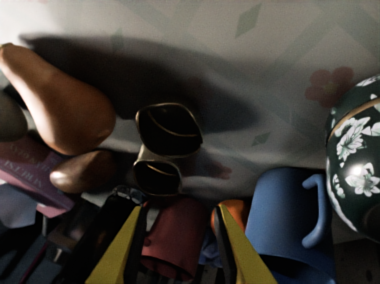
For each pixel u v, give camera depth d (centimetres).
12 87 29.0
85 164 30.3
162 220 33.1
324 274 22.0
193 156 28.2
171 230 31.6
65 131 20.6
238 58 18.1
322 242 19.7
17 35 22.9
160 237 31.1
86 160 30.5
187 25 17.4
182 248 30.5
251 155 25.2
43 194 35.1
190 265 30.4
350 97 15.3
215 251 42.2
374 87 14.2
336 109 16.1
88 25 19.8
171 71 20.6
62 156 38.1
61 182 31.2
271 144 23.3
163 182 30.9
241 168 27.2
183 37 18.1
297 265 24.7
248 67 18.3
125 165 34.3
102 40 20.5
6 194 36.3
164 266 35.8
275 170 24.9
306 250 18.8
